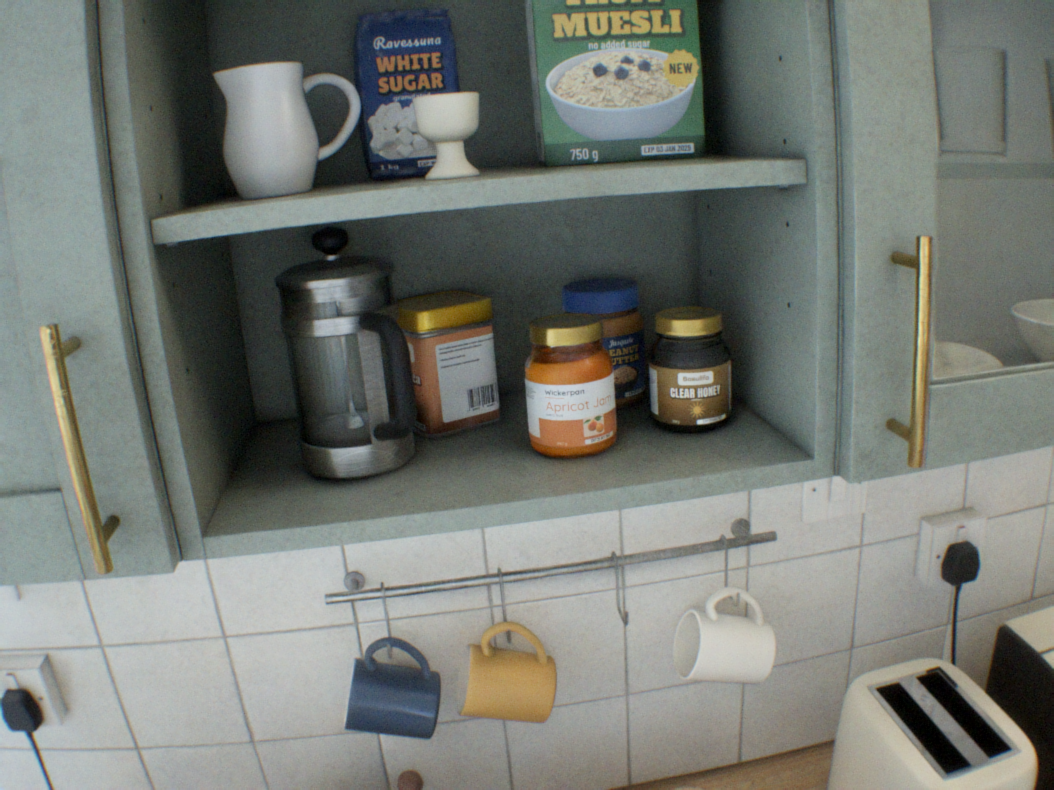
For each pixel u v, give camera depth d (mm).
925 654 1083
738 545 938
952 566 979
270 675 945
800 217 624
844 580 1025
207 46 747
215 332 713
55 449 541
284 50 762
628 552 966
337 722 974
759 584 1006
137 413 545
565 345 670
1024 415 649
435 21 702
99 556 521
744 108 697
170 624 911
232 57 756
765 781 1043
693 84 689
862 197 577
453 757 1011
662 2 668
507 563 948
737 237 757
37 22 465
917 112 566
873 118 563
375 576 930
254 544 602
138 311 546
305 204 556
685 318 714
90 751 942
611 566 921
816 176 589
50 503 551
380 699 861
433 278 842
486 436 762
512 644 977
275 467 725
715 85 754
